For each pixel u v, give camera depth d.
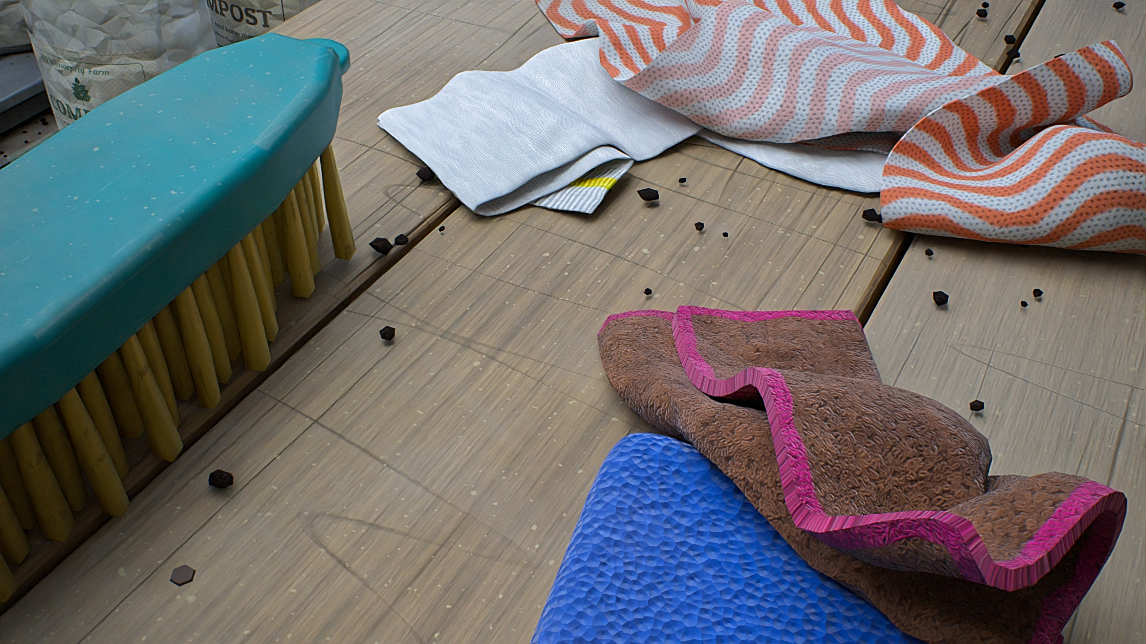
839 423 0.247
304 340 0.349
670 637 0.240
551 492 0.300
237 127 0.307
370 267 0.372
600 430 0.317
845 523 0.221
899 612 0.237
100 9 1.645
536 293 0.363
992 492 0.232
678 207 0.401
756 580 0.252
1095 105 0.403
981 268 0.378
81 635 0.264
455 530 0.289
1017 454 0.314
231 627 0.266
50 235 0.269
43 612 0.268
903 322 0.356
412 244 0.388
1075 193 0.366
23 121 2.091
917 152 0.401
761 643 0.239
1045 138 0.382
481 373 0.334
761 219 0.396
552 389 0.329
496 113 0.420
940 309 0.361
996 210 0.373
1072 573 0.246
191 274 0.285
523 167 0.398
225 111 0.313
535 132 0.411
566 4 0.515
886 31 0.492
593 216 0.395
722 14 0.439
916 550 0.213
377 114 0.444
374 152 0.424
